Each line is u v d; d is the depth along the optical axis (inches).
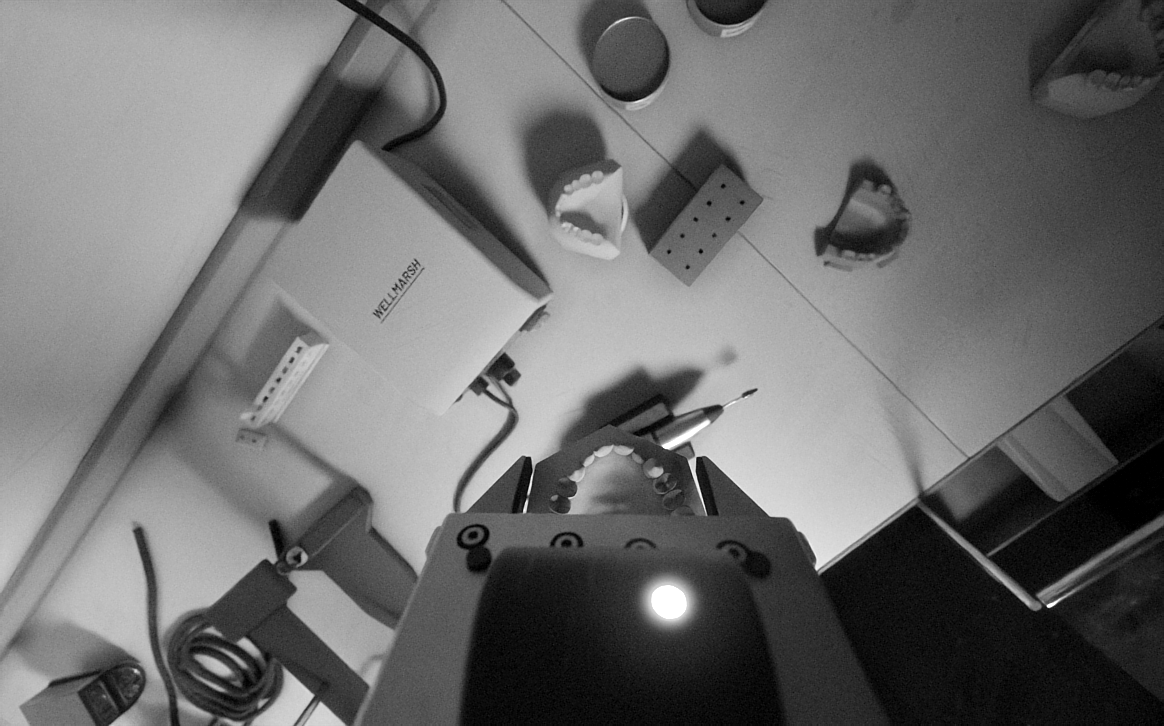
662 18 14.20
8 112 8.77
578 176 14.15
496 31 14.84
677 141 14.95
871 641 53.26
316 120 14.32
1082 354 14.98
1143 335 14.62
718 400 16.77
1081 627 49.86
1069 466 16.33
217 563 21.38
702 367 16.56
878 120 14.15
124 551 21.90
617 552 3.43
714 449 17.22
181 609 22.32
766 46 14.05
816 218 14.99
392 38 14.35
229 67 11.55
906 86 13.86
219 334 18.59
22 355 12.83
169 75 10.57
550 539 4.45
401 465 18.99
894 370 15.79
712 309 16.05
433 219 12.74
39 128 9.34
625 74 14.19
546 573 3.15
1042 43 13.22
